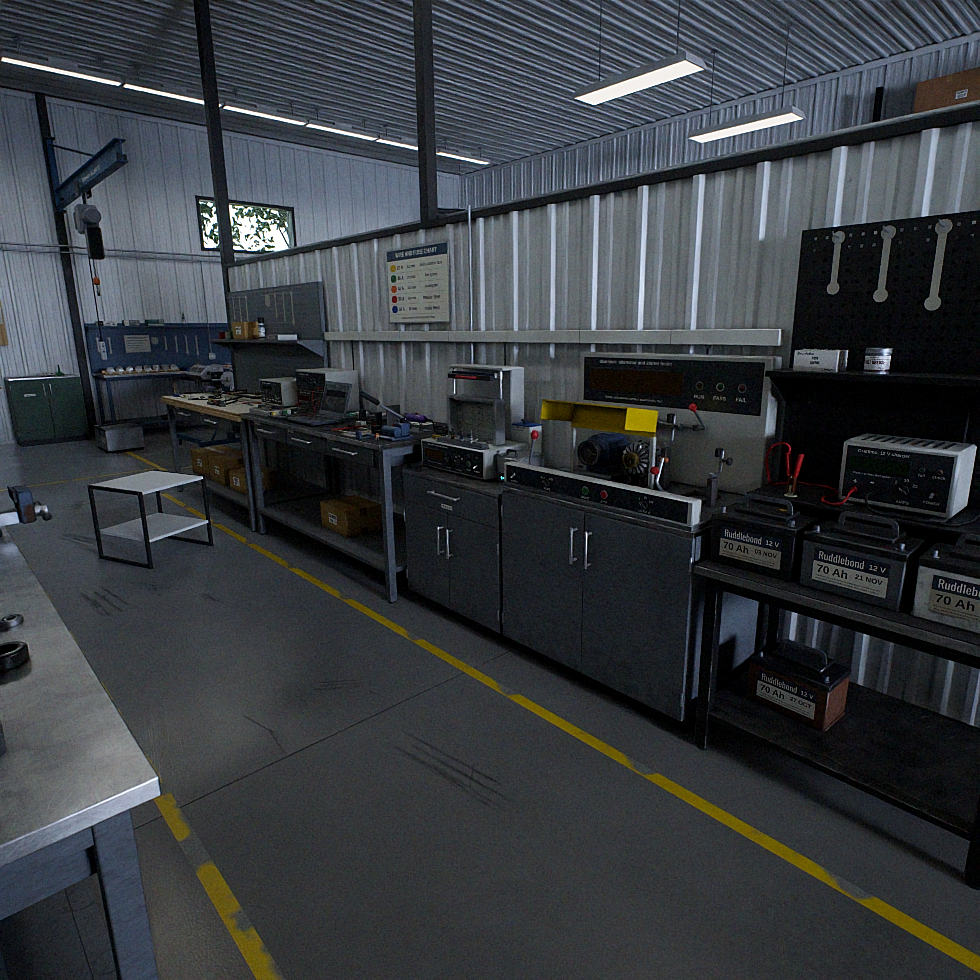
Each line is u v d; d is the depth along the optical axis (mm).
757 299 2468
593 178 10761
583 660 2622
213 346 10318
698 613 2260
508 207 3316
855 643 2402
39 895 843
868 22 6657
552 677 2773
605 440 2783
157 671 2859
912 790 1853
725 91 8561
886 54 7426
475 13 6333
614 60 7530
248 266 5762
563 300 3170
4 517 1873
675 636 2267
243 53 7222
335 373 4473
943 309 2002
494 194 12490
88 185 7274
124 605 3552
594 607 2528
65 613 3460
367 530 4119
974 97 6570
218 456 5535
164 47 7053
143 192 9349
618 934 1598
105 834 844
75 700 1033
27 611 1364
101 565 4165
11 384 8300
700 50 7288
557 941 1582
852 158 2162
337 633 3197
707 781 2130
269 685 2736
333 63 7512
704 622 2187
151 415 9912
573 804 2034
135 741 928
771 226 2392
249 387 6079
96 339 9209
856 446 2054
